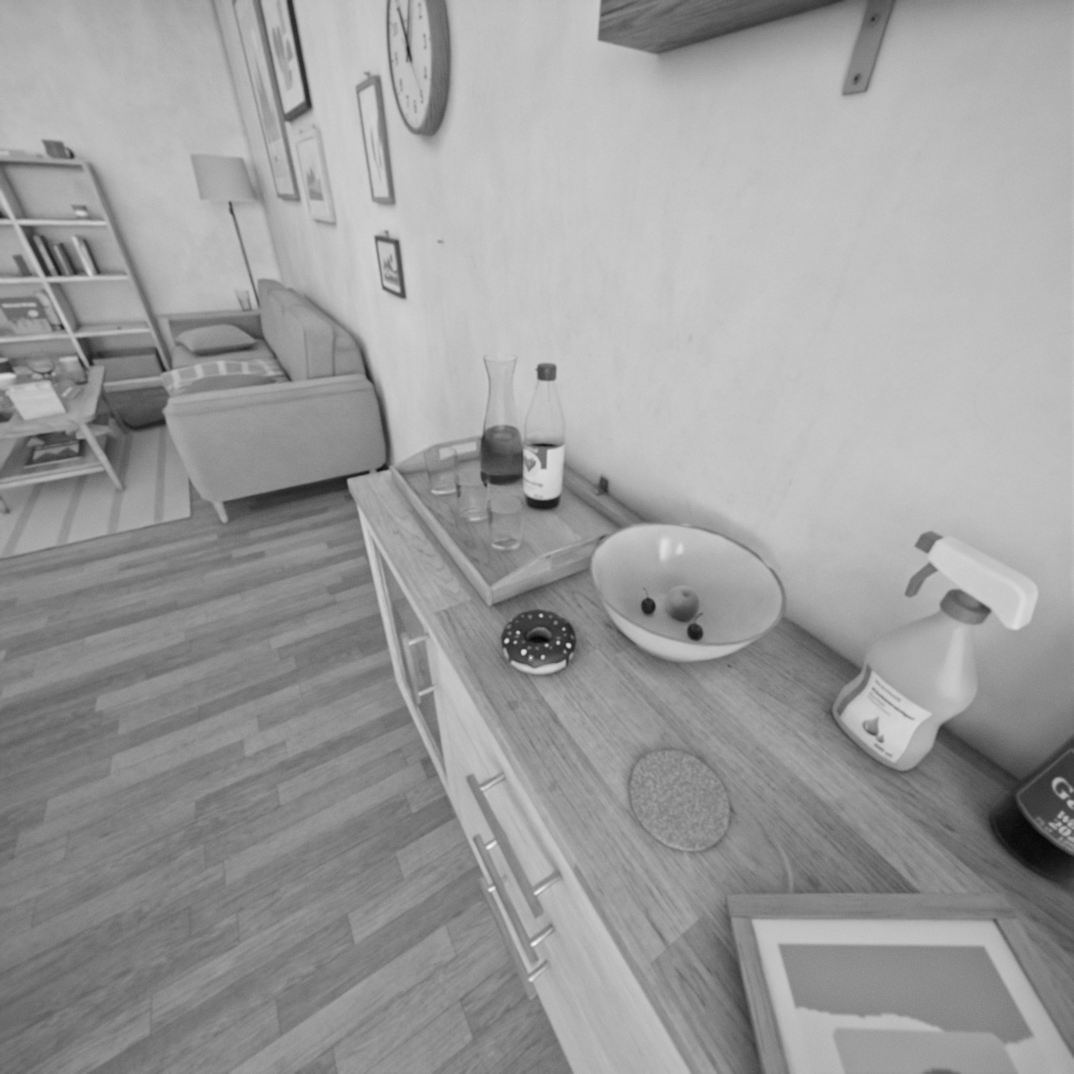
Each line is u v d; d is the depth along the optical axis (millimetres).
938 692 450
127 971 974
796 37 497
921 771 517
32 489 2500
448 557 802
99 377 2745
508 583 705
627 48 668
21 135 3121
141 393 3758
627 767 510
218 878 1112
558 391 1055
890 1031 329
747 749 532
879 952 362
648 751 526
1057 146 372
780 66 517
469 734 719
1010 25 375
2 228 3262
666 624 677
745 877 429
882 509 556
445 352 1541
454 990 966
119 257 3623
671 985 368
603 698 581
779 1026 340
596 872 429
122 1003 936
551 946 653
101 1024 911
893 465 533
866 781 506
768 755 527
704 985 368
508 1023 930
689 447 779
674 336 741
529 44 829
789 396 612
